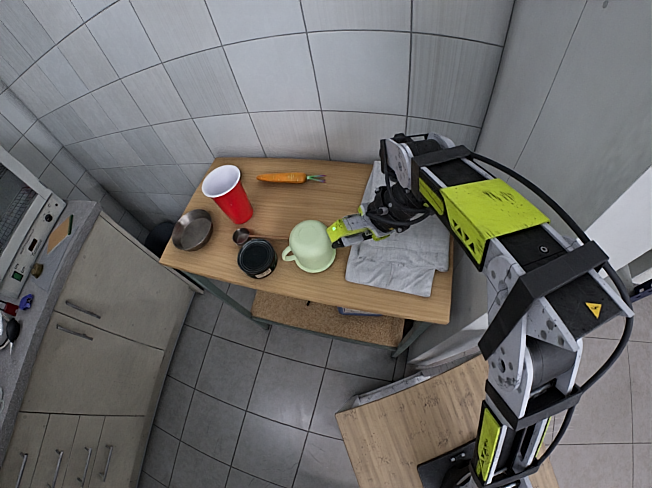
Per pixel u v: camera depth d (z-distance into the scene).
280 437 1.111
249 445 1.103
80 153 0.970
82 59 0.496
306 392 1.208
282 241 0.627
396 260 0.541
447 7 0.308
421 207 0.361
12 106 0.633
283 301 1.179
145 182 1.092
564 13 0.155
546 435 0.863
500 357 0.165
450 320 0.611
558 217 0.215
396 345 1.018
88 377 0.768
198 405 1.226
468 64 0.389
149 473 1.034
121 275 0.947
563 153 0.203
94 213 0.750
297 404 1.184
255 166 0.766
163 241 1.501
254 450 1.088
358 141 0.654
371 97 0.529
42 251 0.704
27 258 0.651
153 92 0.612
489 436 0.182
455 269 0.655
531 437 0.185
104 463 0.770
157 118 0.708
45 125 0.800
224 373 1.301
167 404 1.240
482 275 0.444
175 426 1.174
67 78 0.560
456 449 0.350
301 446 1.079
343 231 0.376
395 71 0.456
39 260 0.683
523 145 0.302
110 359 0.889
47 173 0.888
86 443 0.704
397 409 0.414
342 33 0.409
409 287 0.525
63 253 0.665
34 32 0.397
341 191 0.671
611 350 0.950
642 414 0.731
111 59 0.503
